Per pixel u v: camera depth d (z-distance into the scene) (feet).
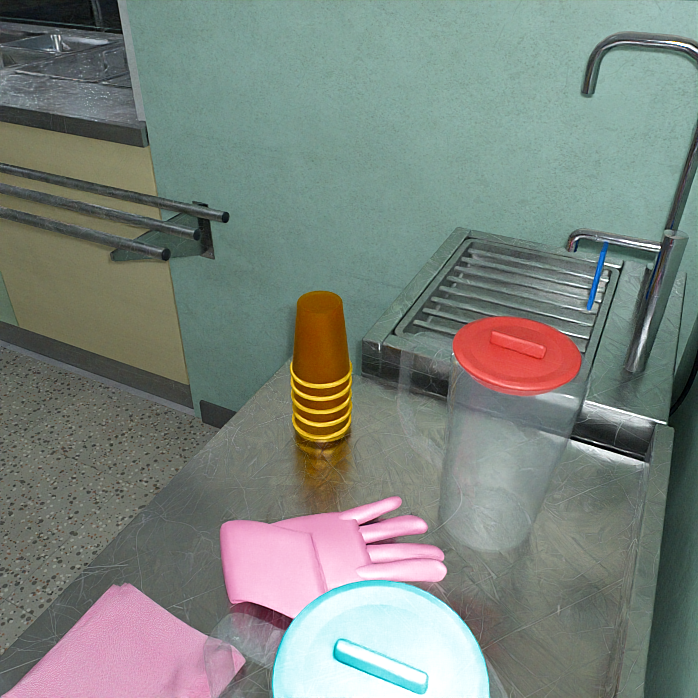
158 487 5.719
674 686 1.838
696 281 3.675
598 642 1.909
